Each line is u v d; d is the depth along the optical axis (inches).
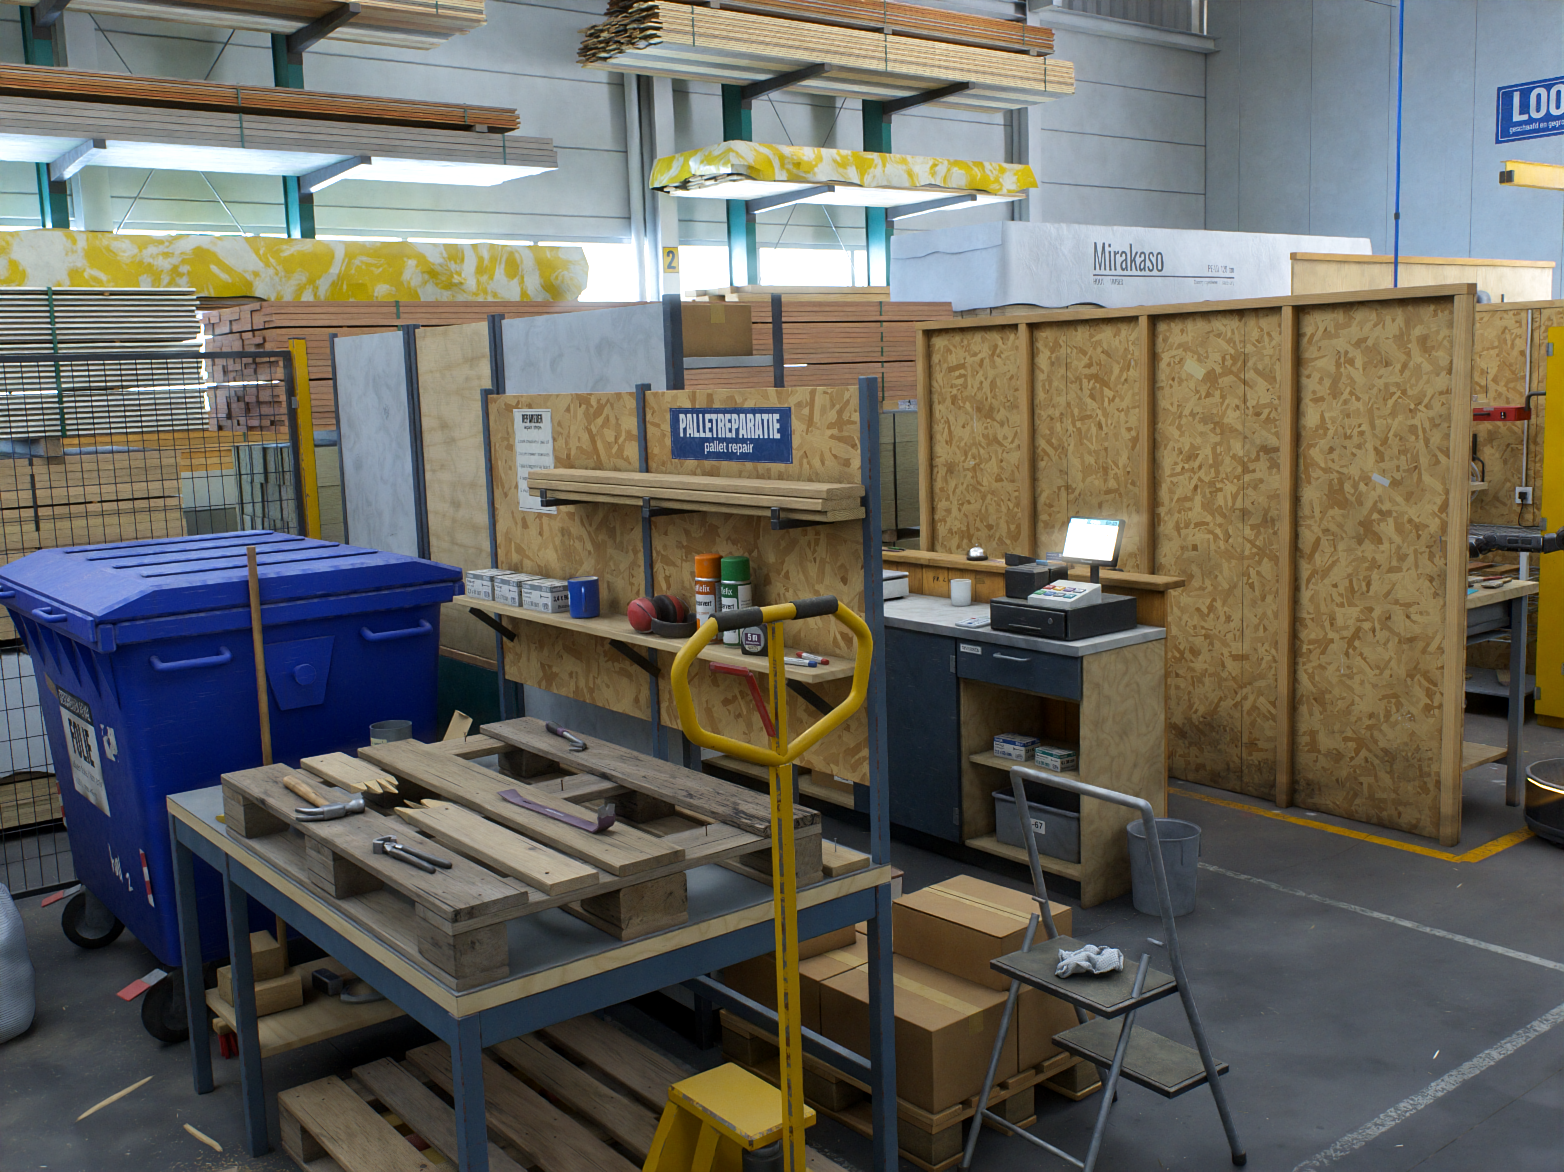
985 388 279.34
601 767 131.86
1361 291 215.36
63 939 197.70
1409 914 189.51
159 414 250.86
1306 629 231.14
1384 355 215.86
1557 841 210.61
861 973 144.07
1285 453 228.31
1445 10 644.61
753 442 127.68
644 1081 139.79
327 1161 136.69
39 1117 148.86
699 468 134.57
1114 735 195.92
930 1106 132.25
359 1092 141.48
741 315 157.05
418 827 118.39
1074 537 201.91
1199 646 247.47
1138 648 197.40
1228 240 423.38
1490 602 219.07
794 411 122.79
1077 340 260.57
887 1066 122.70
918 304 352.53
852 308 340.02
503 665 169.83
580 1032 150.79
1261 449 233.83
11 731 239.28
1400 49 337.99
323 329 265.51
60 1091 154.29
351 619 167.23
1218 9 732.68
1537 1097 142.16
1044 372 267.40
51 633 174.81
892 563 242.50
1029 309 376.04
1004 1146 136.72
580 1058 146.27
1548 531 274.95
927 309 354.24
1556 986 166.65
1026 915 142.99
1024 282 373.26
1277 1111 141.28
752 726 132.62
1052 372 265.92
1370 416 218.66
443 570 171.67
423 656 173.43
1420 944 179.81
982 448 281.73
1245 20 721.63
